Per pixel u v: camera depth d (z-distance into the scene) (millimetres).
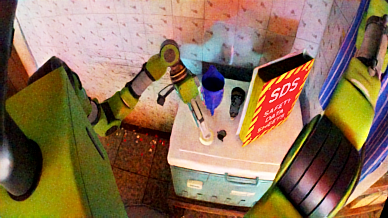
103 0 974
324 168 148
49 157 218
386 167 375
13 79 1824
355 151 145
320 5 702
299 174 164
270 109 659
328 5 684
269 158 729
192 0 883
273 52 948
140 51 1158
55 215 177
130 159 1534
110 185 374
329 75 660
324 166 148
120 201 408
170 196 1075
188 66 1152
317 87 836
